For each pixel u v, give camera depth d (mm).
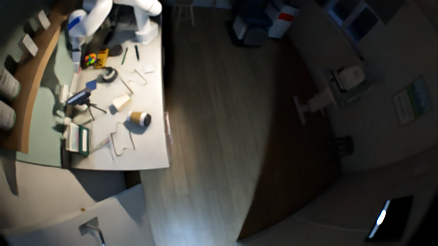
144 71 767
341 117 1745
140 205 938
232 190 1307
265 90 1959
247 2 1598
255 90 1923
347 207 722
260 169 1457
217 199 1240
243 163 1461
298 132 1763
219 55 2077
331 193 1224
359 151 1319
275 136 1675
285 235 858
